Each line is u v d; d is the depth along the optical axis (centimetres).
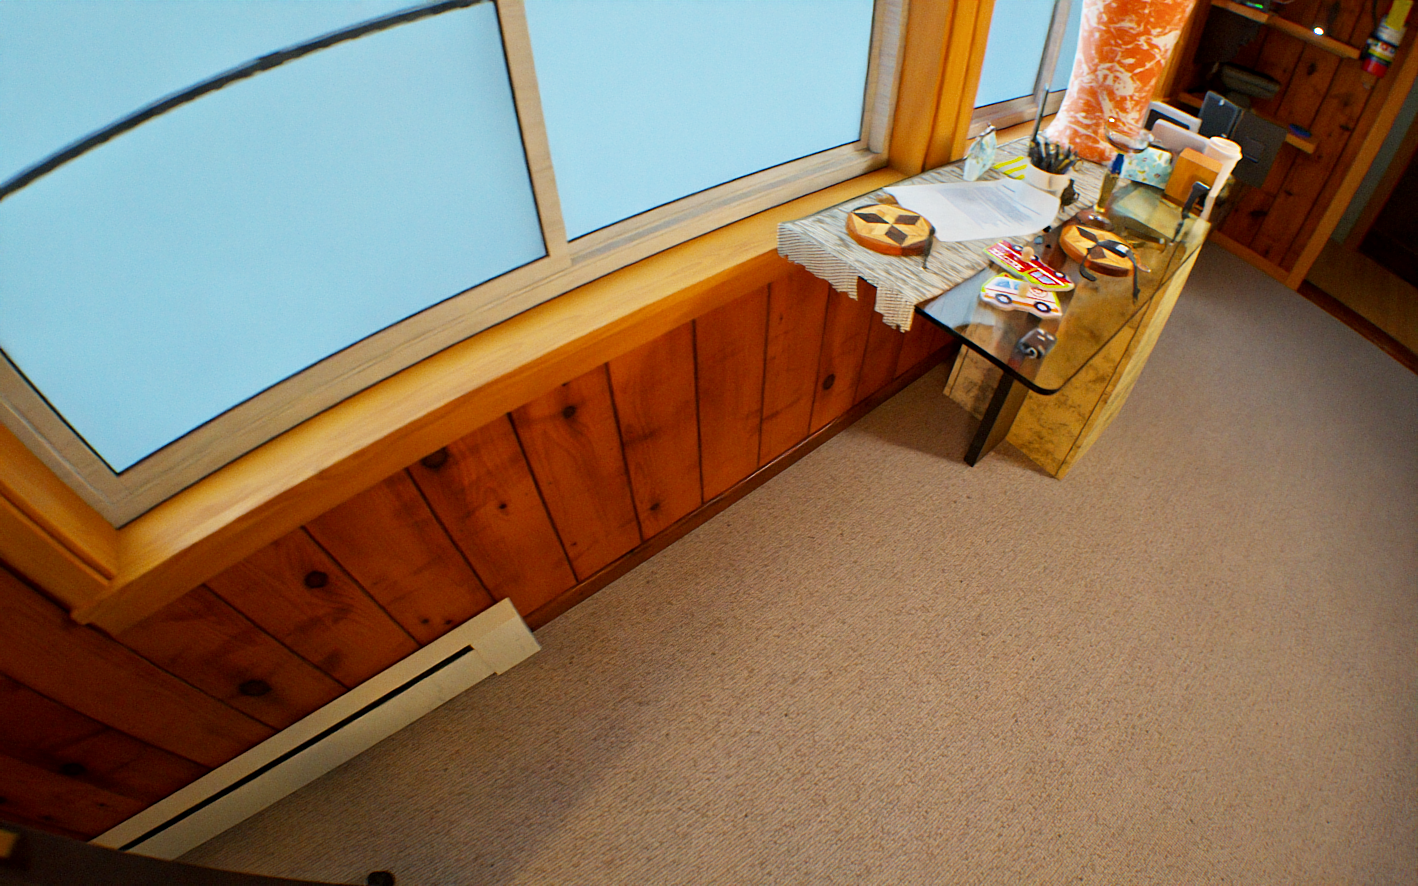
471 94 65.5
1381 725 91.9
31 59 32.6
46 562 49.5
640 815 102.8
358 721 100.1
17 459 46.8
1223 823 87.9
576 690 120.2
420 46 58.0
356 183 63.4
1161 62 98.5
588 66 75.6
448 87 63.2
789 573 137.5
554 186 80.7
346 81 55.3
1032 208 97.3
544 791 105.8
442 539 95.6
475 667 112.8
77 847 25.4
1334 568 122.9
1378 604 113.0
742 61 89.9
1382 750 87.9
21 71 32.5
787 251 96.0
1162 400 170.1
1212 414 165.1
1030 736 107.5
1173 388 173.8
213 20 42.5
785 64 95.3
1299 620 114.8
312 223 62.7
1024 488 150.1
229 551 67.9
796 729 113.2
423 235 73.4
